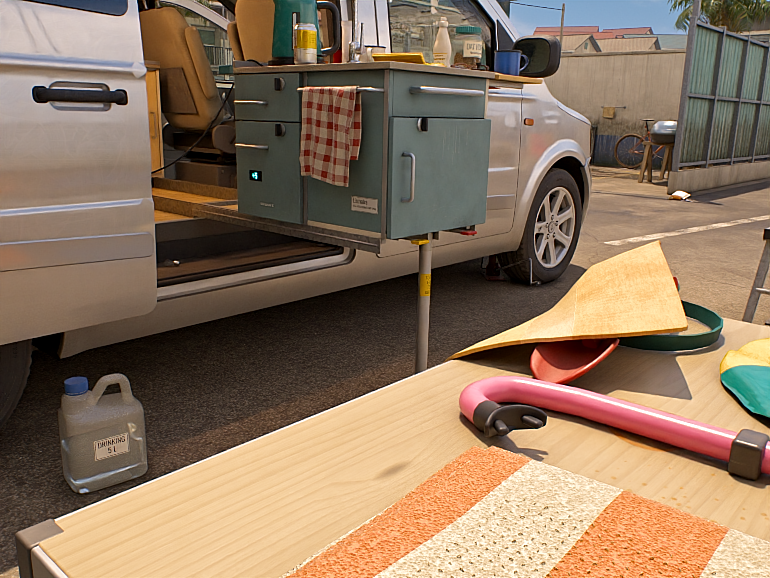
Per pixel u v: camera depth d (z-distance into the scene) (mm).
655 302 677
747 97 10712
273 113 2033
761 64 10969
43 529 402
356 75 1807
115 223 1837
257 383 2435
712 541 369
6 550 1488
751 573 344
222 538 399
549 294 3759
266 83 2032
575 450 515
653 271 736
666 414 524
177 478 462
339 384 2444
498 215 3419
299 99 1951
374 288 3796
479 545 365
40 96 1631
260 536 401
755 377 617
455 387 629
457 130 1951
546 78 14843
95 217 1793
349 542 360
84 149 1740
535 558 356
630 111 13732
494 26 3185
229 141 3493
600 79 14040
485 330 3100
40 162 1667
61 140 1695
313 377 2503
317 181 1977
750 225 6461
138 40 1808
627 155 13919
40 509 1643
